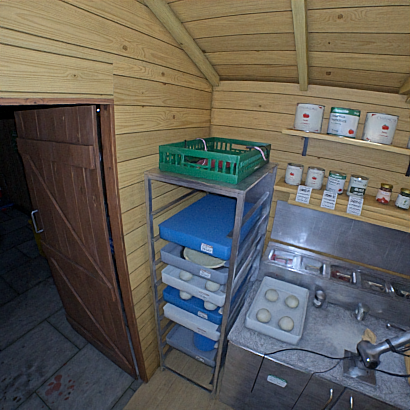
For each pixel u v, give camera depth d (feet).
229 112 5.019
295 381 3.397
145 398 4.999
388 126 3.206
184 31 3.341
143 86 3.145
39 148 3.697
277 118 4.599
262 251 5.622
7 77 1.640
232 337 3.711
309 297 4.643
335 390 3.083
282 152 4.803
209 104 5.041
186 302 4.341
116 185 3.181
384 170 3.971
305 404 3.491
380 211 3.532
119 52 2.592
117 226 3.463
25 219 13.046
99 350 5.937
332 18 2.476
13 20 1.548
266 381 3.717
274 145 4.829
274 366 3.487
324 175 4.557
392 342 2.824
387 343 2.853
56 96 2.079
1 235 11.123
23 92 1.788
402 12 2.107
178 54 3.618
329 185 4.088
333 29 2.646
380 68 3.085
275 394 3.743
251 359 3.674
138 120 3.256
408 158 3.699
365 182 3.782
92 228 3.678
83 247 4.028
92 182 3.253
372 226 4.396
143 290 4.409
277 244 5.412
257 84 4.525
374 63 3.024
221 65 4.324
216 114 5.172
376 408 2.847
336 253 4.955
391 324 3.912
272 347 3.540
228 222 4.182
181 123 4.264
